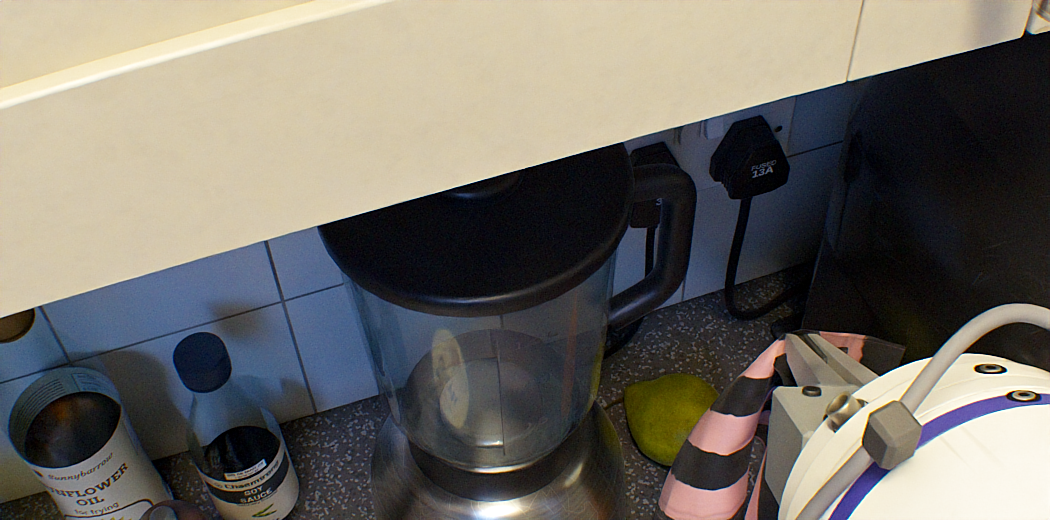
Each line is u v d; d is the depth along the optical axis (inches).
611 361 36.66
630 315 26.33
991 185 24.75
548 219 21.05
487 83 11.27
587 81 11.71
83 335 29.66
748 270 38.07
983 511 8.65
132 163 10.43
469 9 10.54
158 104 10.07
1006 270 23.79
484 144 11.85
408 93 11.02
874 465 10.38
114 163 10.35
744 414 19.41
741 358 36.59
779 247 37.75
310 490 33.91
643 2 11.20
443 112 11.34
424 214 21.17
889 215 27.13
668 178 23.51
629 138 12.53
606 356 35.80
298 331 32.55
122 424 28.02
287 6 10.10
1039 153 25.09
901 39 12.87
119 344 30.39
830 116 33.82
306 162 11.19
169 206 10.96
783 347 18.83
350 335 33.46
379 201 11.91
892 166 26.77
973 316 24.72
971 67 26.98
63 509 29.10
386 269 20.45
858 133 27.90
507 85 11.38
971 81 26.65
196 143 10.54
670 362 36.57
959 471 9.35
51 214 10.50
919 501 9.39
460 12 10.53
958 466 9.42
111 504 28.83
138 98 9.94
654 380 34.21
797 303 37.92
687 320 37.60
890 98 26.96
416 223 21.05
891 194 26.86
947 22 12.92
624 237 34.55
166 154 10.50
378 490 28.82
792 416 13.71
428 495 27.26
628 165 21.96
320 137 11.03
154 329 30.46
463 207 21.11
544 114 11.84
